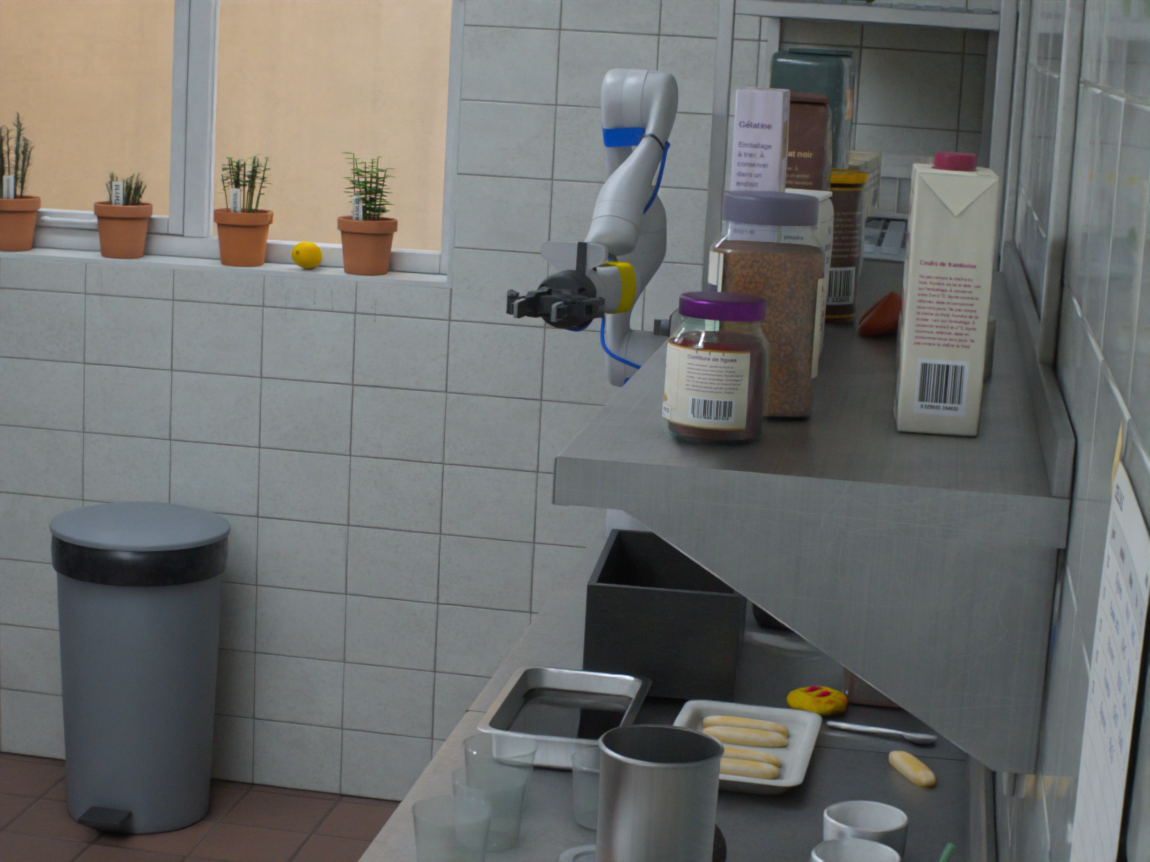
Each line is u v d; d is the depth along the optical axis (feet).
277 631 15.563
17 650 15.973
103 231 15.329
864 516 4.669
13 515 15.781
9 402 15.626
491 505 15.103
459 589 15.256
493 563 15.177
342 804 15.522
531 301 9.348
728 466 4.746
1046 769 4.641
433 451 15.110
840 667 9.220
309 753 15.692
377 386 15.105
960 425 5.232
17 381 15.585
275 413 15.269
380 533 15.287
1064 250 5.541
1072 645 4.245
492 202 14.718
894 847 6.984
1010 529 4.617
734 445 4.986
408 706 15.485
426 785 7.568
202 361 15.298
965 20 10.816
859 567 4.852
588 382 14.822
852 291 7.164
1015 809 5.624
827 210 6.089
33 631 15.921
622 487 4.755
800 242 5.989
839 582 4.866
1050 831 4.359
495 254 14.780
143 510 14.872
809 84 7.398
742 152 5.586
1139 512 3.122
